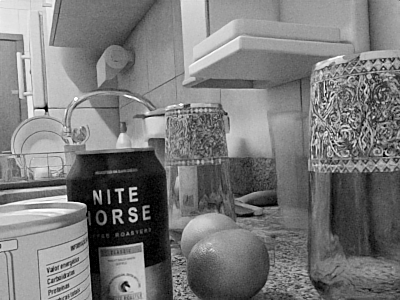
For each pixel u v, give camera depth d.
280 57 0.480
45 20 1.894
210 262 0.234
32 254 0.145
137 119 1.668
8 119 3.710
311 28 0.487
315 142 0.219
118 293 0.204
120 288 0.204
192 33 0.642
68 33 1.647
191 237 0.314
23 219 0.173
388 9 0.491
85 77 1.969
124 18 1.500
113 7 1.380
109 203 0.203
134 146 1.744
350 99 0.200
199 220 0.320
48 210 0.199
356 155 0.197
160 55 1.332
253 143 0.808
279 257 0.353
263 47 0.448
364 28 0.511
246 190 0.803
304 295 0.262
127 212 0.205
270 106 0.743
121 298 0.204
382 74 0.194
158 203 0.217
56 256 0.153
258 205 0.649
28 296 0.144
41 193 1.239
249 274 0.235
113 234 0.203
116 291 0.204
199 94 1.048
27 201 0.730
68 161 1.416
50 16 1.564
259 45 0.446
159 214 0.218
